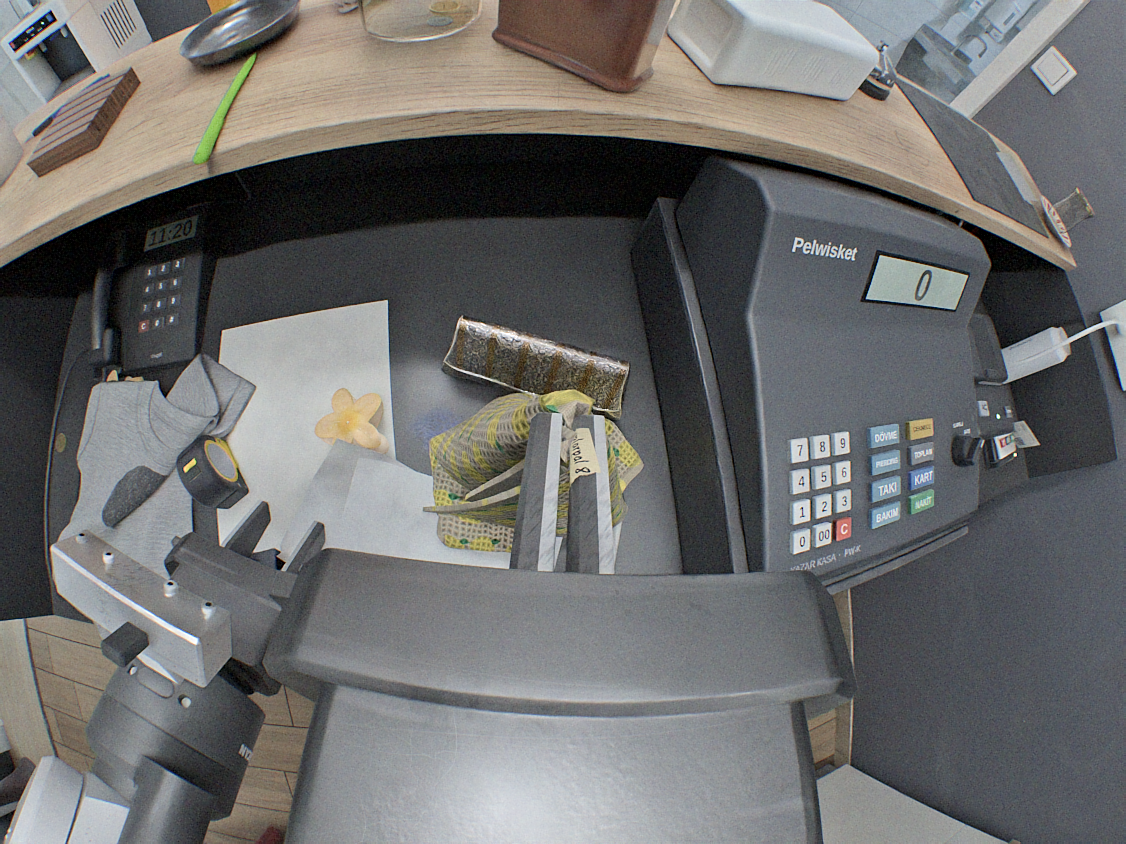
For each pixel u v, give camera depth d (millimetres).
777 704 54
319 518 376
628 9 185
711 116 258
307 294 428
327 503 379
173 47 221
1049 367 493
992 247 582
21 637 671
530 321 457
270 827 714
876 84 312
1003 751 476
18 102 613
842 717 1081
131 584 106
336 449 360
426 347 434
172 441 343
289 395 399
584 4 194
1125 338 325
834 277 289
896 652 918
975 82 485
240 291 416
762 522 297
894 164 295
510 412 192
